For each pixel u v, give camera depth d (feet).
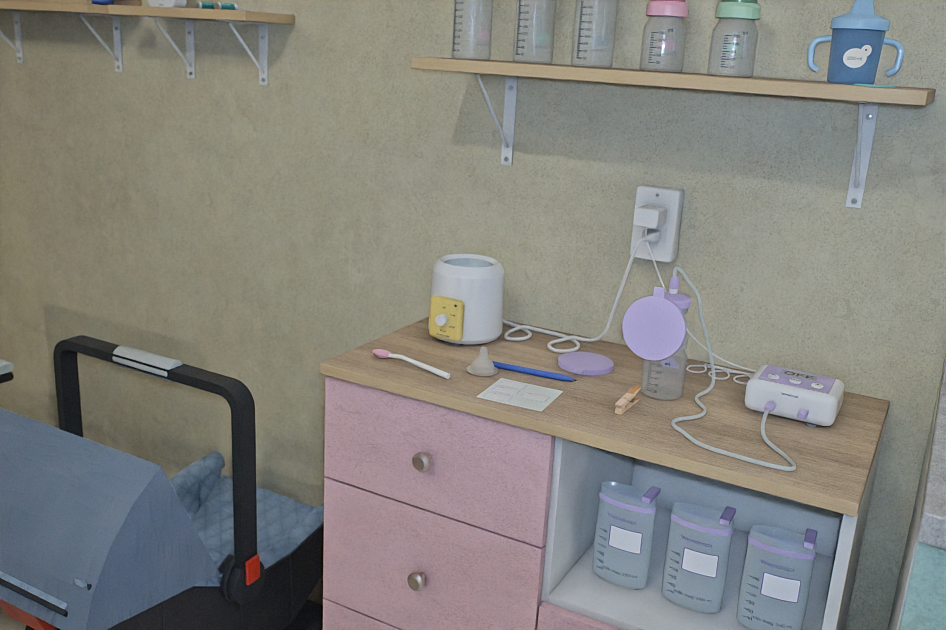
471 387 4.355
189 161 6.486
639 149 4.869
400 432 4.456
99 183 6.996
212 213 6.490
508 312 5.487
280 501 6.518
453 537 4.441
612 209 5.019
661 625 4.136
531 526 4.203
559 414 4.093
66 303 7.516
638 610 4.238
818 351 4.649
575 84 4.962
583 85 4.941
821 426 4.128
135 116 6.648
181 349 6.964
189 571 4.887
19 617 4.824
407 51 5.425
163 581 4.724
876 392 4.556
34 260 7.595
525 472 4.152
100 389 7.551
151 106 6.547
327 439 4.702
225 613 5.263
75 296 7.440
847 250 4.473
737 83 3.918
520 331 5.260
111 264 7.137
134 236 6.938
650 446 3.812
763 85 3.868
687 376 4.676
